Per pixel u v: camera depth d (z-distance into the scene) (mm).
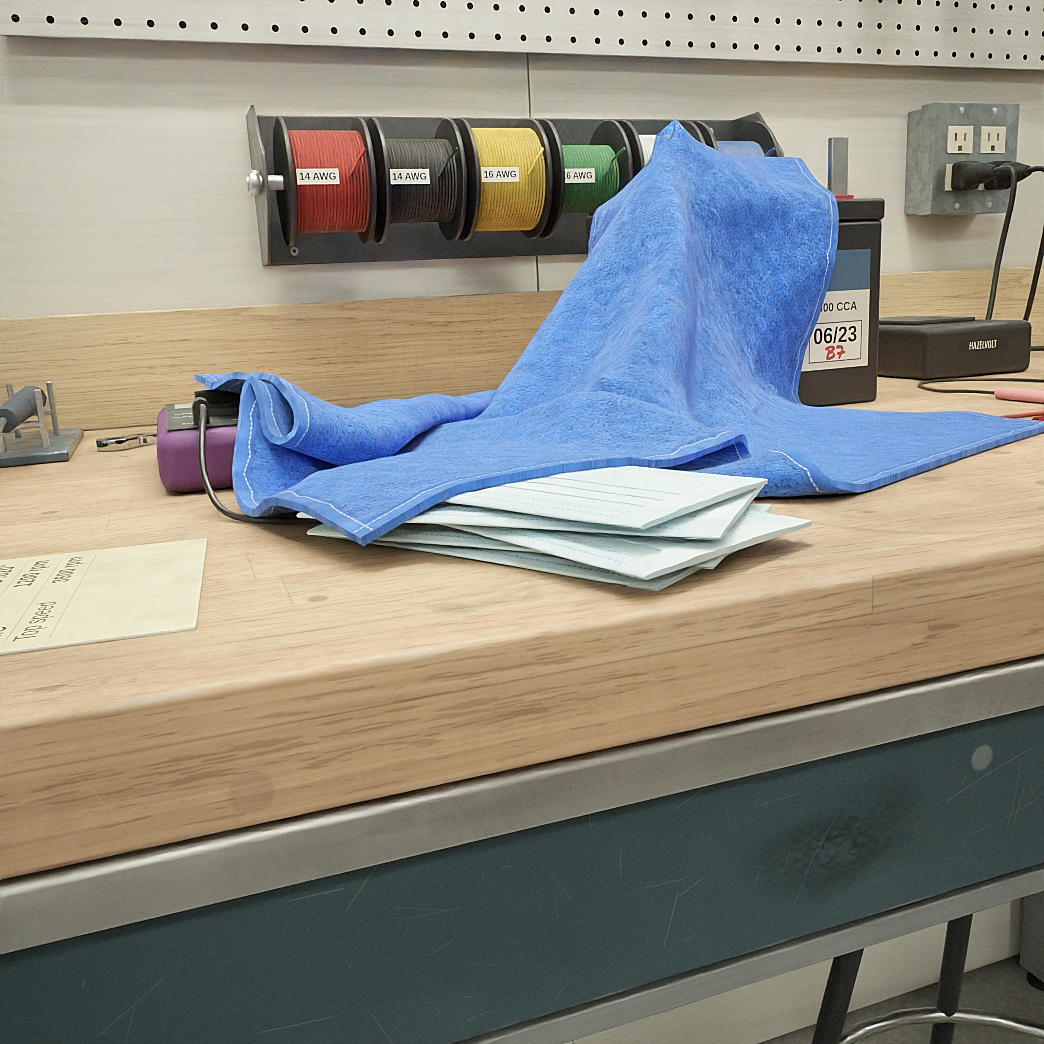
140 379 880
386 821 309
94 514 513
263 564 399
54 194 846
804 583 340
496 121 960
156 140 865
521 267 1001
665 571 331
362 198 831
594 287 667
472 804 318
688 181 703
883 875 425
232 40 852
